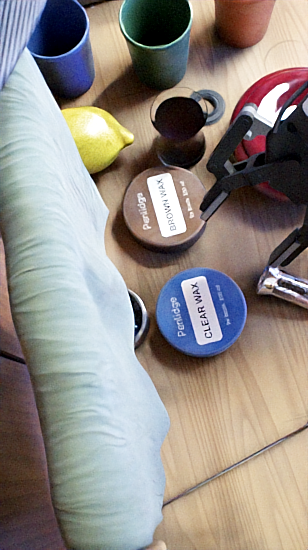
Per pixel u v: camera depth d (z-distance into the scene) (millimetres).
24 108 293
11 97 291
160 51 674
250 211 725
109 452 259
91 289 337
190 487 663
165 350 698
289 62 761
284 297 674
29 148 288
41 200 280
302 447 667
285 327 695
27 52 312
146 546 276
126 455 272
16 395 486
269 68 761
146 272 718
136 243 726
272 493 659
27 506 438
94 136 680
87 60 715
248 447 671
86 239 342
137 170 745
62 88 742
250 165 531
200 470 669
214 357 693
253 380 685
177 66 721
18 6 231
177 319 667
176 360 695
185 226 688
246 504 659
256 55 766
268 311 700
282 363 687
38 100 306
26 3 236
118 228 731
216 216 727
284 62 762
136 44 668
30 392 531
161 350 698
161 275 716
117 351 351
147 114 759
